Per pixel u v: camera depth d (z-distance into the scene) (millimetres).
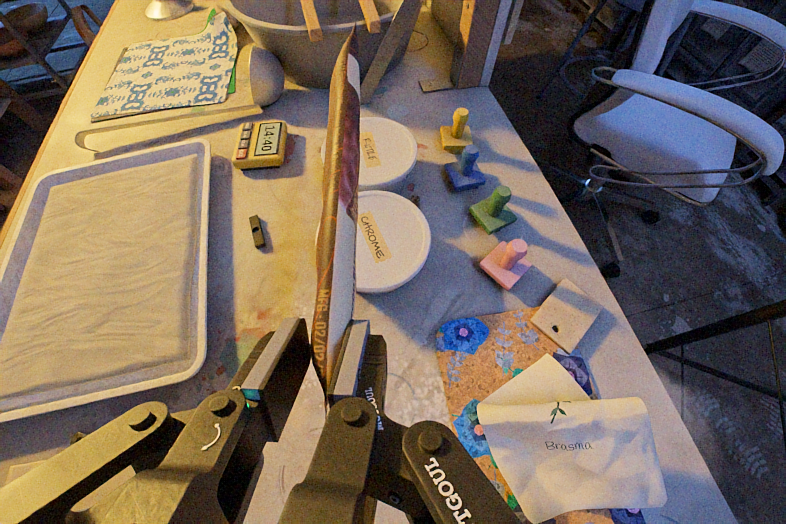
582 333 310
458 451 63
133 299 333
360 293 347
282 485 262
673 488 252
